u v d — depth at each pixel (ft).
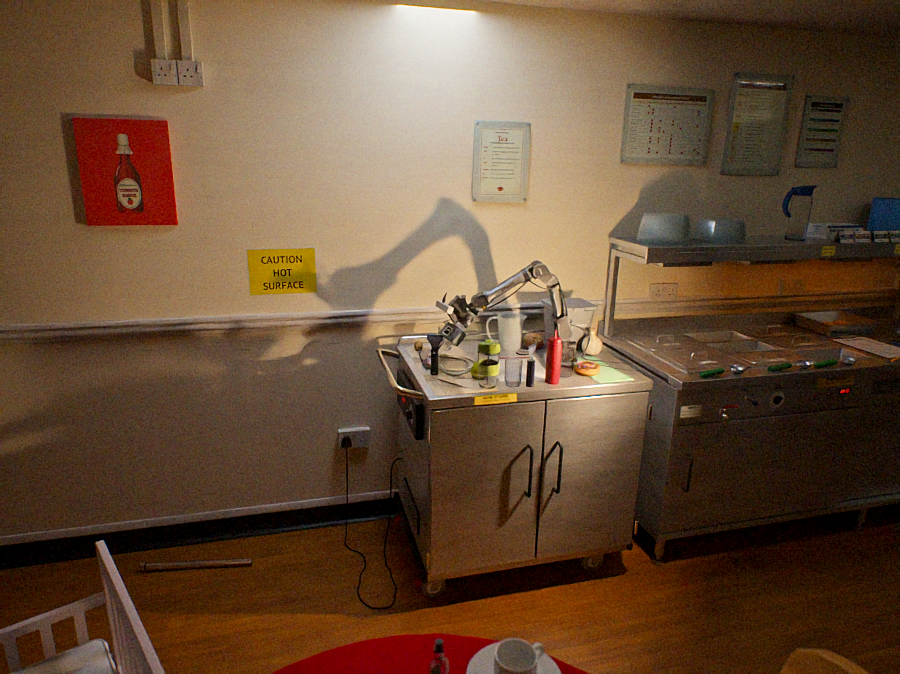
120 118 7.699
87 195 7.776
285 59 8.001
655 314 10.560
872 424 9.557
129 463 8.907
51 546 8.928
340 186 8.618
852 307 11.520
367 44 8.208
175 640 7.559
